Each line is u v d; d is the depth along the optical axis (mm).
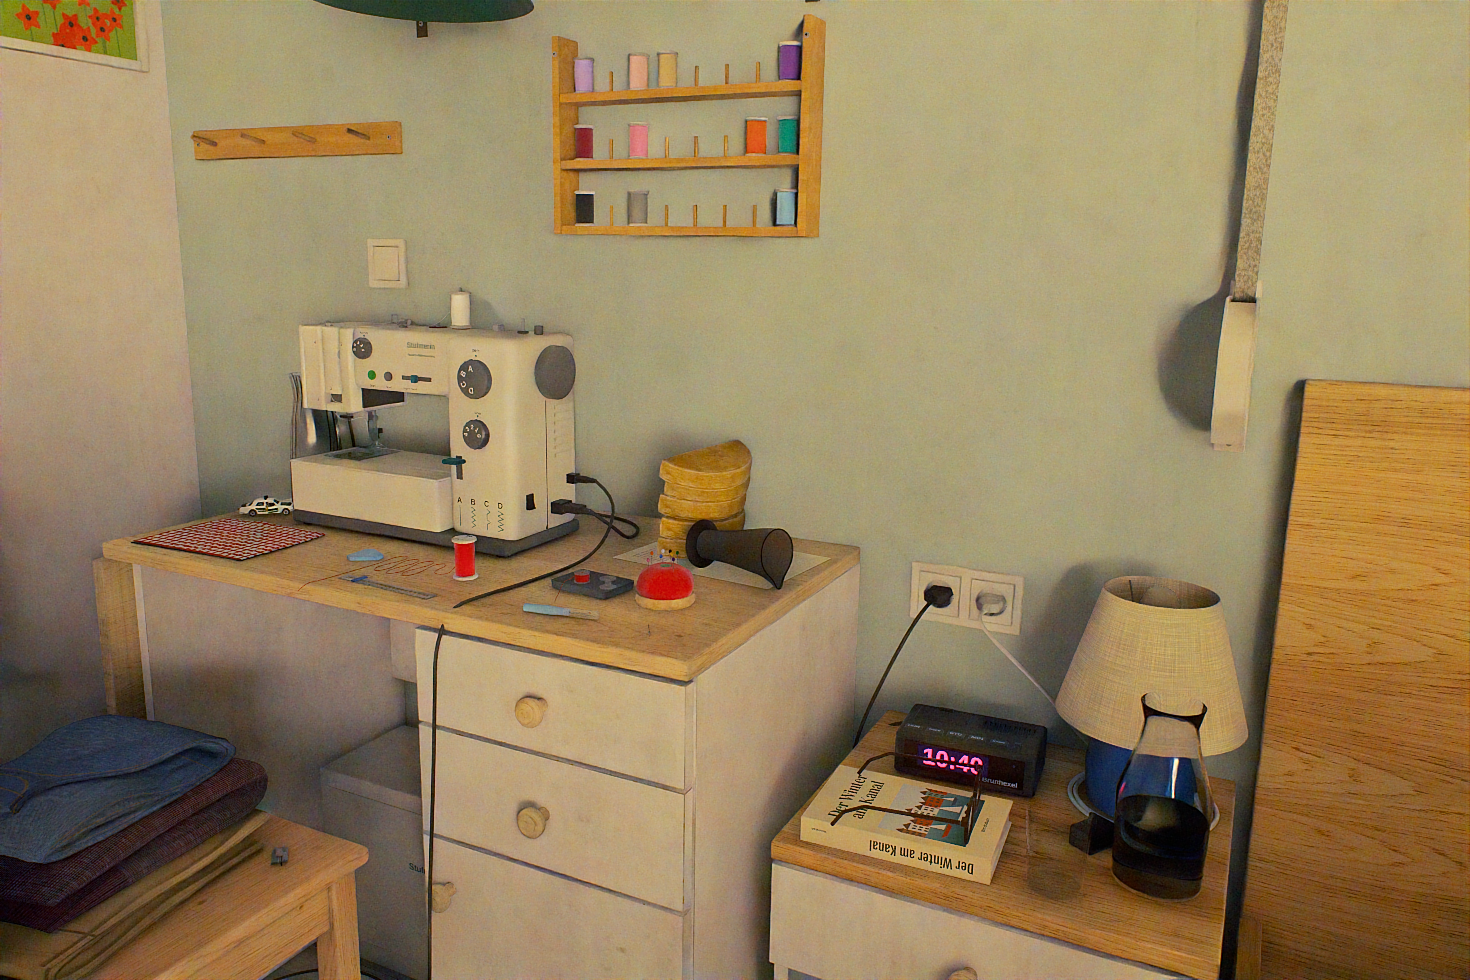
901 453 1467
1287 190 1213
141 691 1542
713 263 1544
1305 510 1223
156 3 1938
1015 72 1320
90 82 1848
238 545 1443
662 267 1582
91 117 1855
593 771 1147
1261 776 1292
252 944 1150
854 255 1449
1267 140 1184
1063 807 1266
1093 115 1289
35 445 1828
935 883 1107
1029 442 1388
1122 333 1316
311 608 1739
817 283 1479
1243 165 1228
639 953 1161
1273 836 1297
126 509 1988
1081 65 1286
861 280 1451
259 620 1650
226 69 1901
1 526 1792
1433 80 1137
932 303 1413
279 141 1855
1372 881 1257
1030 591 1419
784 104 1457
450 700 1222
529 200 1665
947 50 1351
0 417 1773
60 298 1840
